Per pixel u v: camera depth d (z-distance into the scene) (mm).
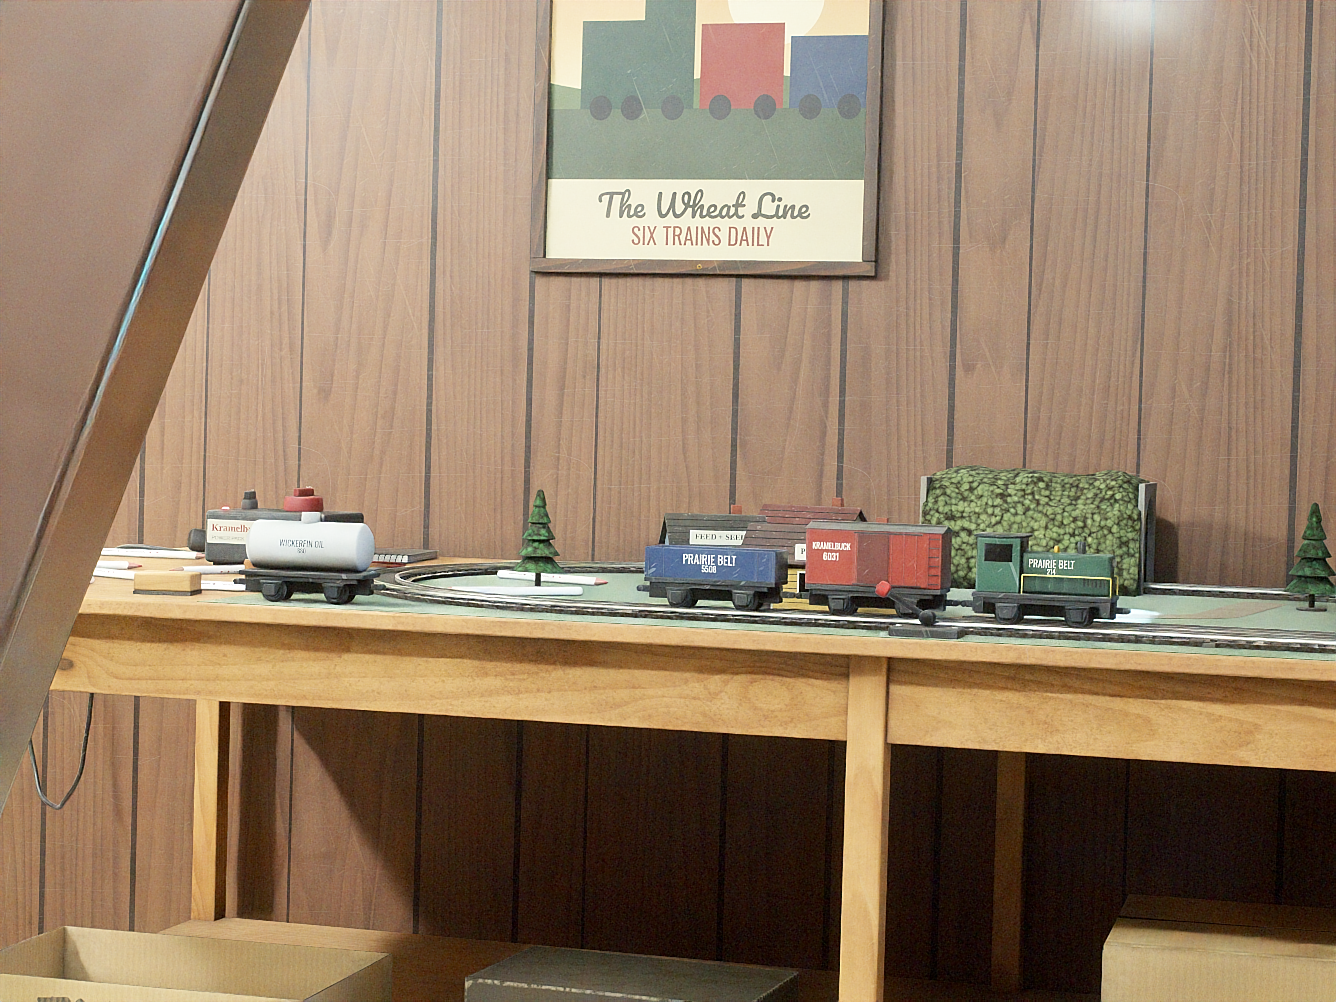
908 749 3617
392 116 3817
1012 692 2570
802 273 3631
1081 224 3537
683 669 2665
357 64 3831
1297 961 2682
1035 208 3554
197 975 3261
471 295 3787
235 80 435
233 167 446
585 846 3752
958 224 3585
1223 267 3485
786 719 2636
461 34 3784
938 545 2639
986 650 2535
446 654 2738
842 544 2667
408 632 2750
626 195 3711
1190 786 3509
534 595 3023
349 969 3210
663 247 3697
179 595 2867
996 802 3496
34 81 441
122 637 2844
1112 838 3540
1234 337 3483
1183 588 3370
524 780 3777
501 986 2924
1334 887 3458
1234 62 3477
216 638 2812
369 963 3203
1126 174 3519
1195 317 3497
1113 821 3539
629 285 3719
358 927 3854
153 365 450
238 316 3892
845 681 2618
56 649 461
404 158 3813
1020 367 3564
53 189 440
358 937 3737
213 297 3903
